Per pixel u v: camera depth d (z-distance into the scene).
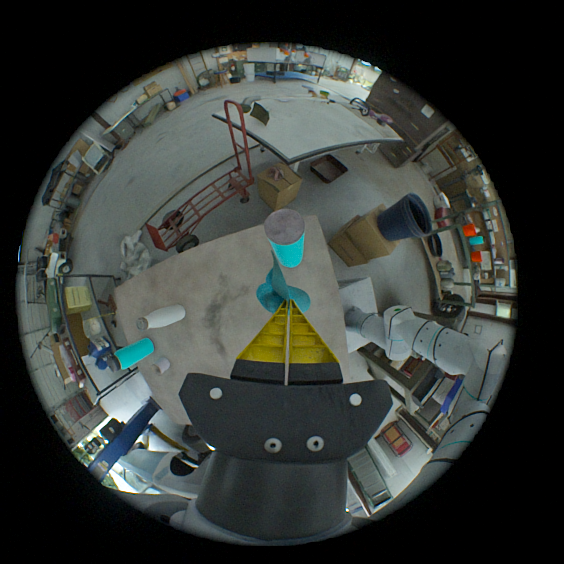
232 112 0.517
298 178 0.964
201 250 0.570
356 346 0.783
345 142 0.547
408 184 1.269
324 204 1.324
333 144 0.552
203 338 0.596
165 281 0.578
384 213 0.632
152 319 0.379
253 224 1.339
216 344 0.597
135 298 0.582
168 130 1.162
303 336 0.101
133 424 0.907
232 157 1.265
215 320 0.590
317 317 0.591
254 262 0.575
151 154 1.212
